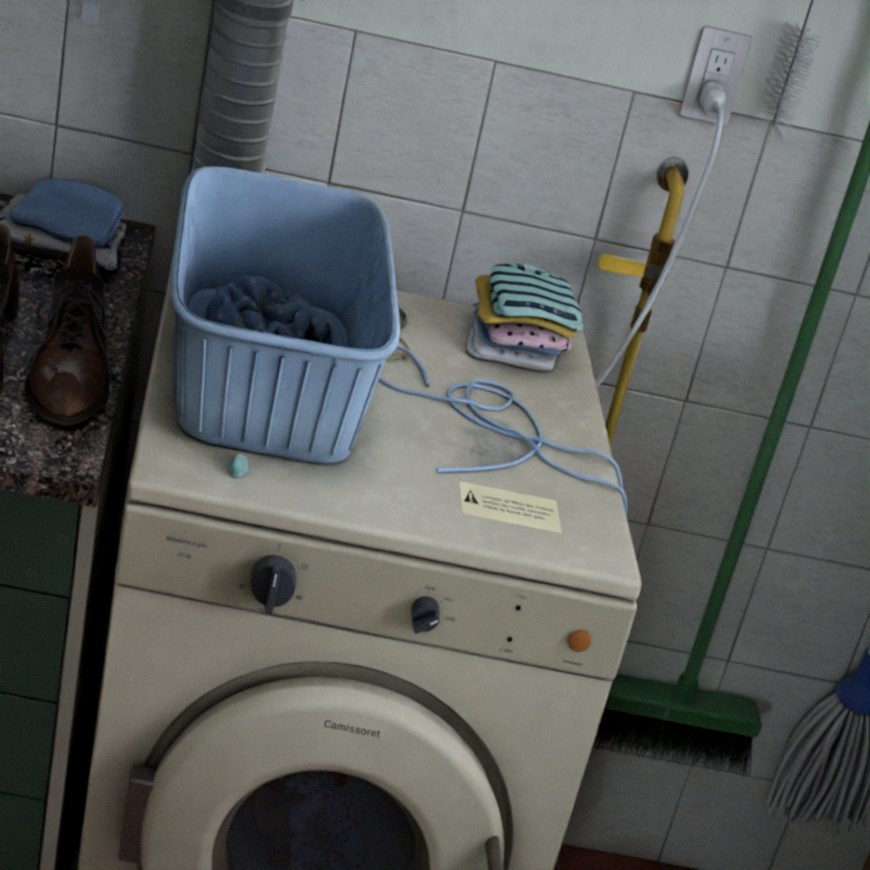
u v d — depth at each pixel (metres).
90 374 1.941
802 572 2.603
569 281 2.388
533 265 2.378
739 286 2.382
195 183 2.058
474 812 1.917
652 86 2.249
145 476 1.792
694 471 2.526
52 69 2.270
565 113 2.272
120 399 2.060
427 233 2.361
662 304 2.399
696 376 2.451
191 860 1.963
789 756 2.706
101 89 2.281
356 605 1.837
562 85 2.254
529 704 1.899
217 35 2.154
